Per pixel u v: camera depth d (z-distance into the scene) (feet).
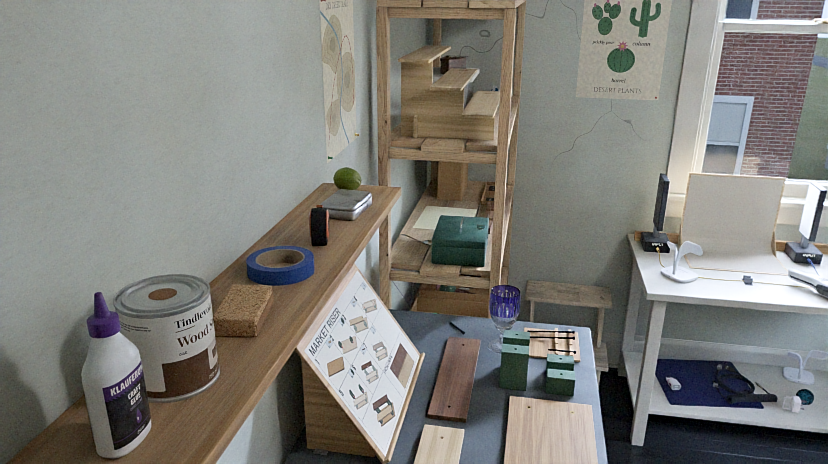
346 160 5.926
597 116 9.730
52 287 2.334
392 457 4.729
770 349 10.484
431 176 10.272
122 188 2.696
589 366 5.885
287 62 4.366
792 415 9.020
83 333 2.519
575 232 10.424
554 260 10.655
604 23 9.260
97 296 2.069
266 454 4.507
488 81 9.843
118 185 2.668
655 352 8.606
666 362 10.271
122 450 2.184
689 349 10.709
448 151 6.531
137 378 2.209
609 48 9.364
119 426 2.151
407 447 4.833
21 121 2.136
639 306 10.665
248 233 3.954
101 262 2.596
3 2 2.027
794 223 9.695
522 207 10.439
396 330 5.803
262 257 3.668
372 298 5.719
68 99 2.344
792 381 9.790
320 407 4.658
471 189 9.854
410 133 6.907
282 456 4.826
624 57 9.370
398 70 7.840
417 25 8.825
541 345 6.185
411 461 4.691
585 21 9.297
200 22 3.214
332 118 5.417
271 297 3.228
